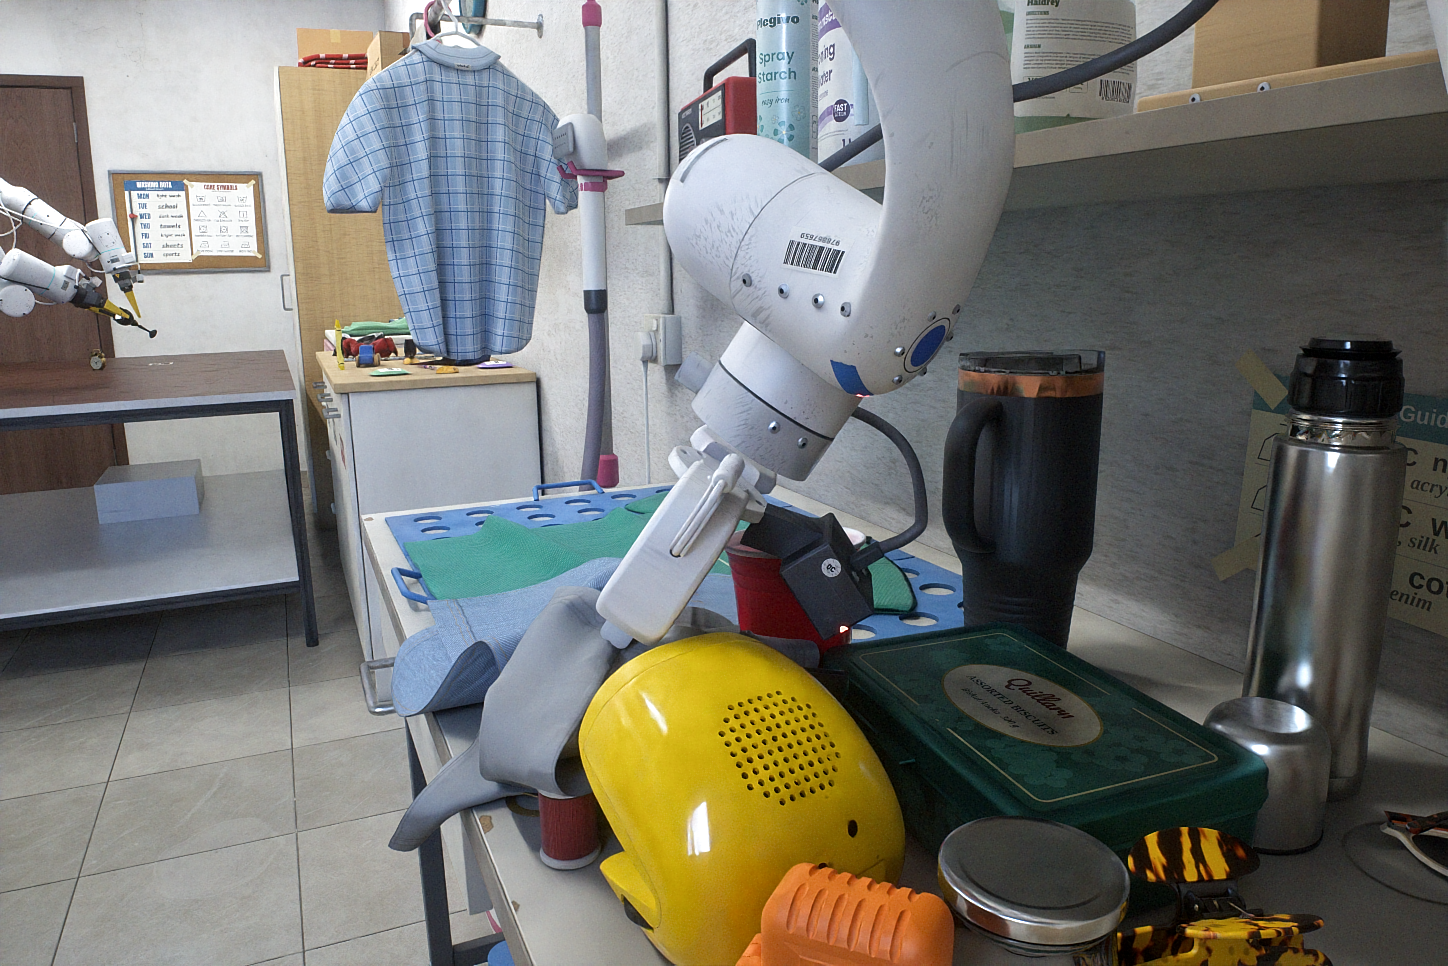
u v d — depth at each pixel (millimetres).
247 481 4261
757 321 418
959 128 330
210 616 3204
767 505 535
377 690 2543
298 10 4756
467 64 1698
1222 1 441
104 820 1969
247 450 5037
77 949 1574
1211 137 408
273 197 4870
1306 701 513
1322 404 492
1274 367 668
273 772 2179
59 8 4319
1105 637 772
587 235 1395
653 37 1642
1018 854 352
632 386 1912
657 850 374
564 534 1066
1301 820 472
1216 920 353
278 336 5002
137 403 2599
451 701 621
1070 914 316
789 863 369
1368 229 598
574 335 2250
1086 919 315
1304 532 502
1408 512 589
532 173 1835
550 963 408
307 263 4086
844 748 408
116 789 2094
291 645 2949
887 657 582
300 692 2610
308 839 1915
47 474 4653
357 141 1604
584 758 432
